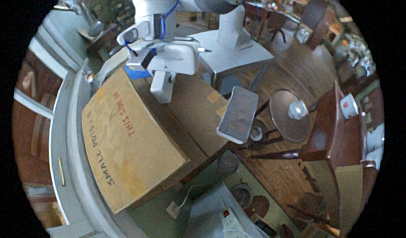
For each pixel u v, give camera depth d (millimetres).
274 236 413
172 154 157
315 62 1234
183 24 1710
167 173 148
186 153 261
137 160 157
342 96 141
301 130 268
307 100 930
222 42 413
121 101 199
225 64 389
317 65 1200
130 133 173
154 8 96
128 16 2327
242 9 229
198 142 268
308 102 920
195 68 220
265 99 967
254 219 535
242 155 821
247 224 179
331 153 103
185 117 291
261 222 557
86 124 193
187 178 795
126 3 1593
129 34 120
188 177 797
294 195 616
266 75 1072
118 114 189
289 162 744
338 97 142
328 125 167
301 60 1210
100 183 142
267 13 603
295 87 1001
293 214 530
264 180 729
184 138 273
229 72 407
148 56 157
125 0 1491
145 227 203
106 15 1549
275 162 766
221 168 669
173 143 173
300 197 587
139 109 187
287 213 556
